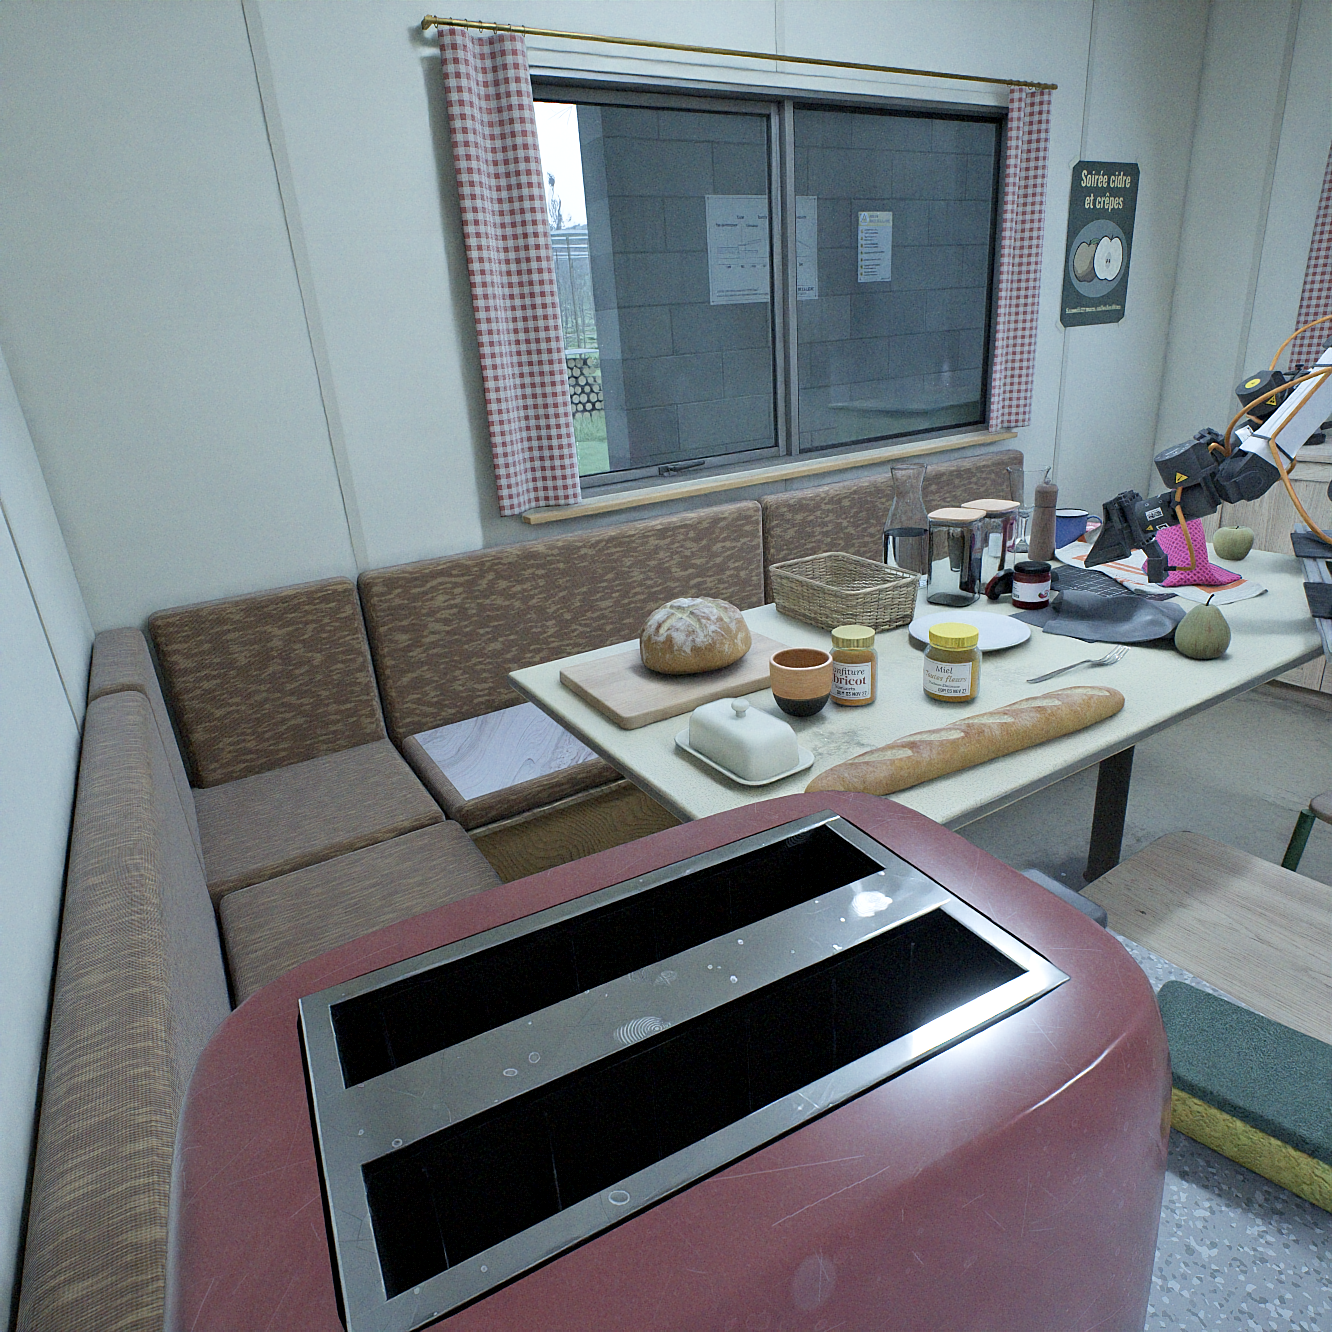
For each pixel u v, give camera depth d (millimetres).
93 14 1451
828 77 2189
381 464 1887
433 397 1906
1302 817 1433
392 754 1888
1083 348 2994
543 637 2110
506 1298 159
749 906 297
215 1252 172
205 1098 209
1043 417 2982
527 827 1737
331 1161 189
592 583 2141
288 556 1839
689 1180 178
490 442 1999
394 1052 249
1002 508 1639
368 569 1930
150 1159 513
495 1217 210
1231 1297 324
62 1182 500
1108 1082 201
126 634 1567
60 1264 453
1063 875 2020
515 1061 211
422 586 1920
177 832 1148
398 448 1896
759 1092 242
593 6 1860
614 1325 154
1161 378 3273
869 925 249
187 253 1606
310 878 1455
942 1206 178
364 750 1918
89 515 1636
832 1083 198
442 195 1805
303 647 1822
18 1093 557
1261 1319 317
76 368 1567
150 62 1506
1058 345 2923
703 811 1010
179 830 1190
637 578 2205
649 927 279
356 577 1924
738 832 302
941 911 255
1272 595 1579
